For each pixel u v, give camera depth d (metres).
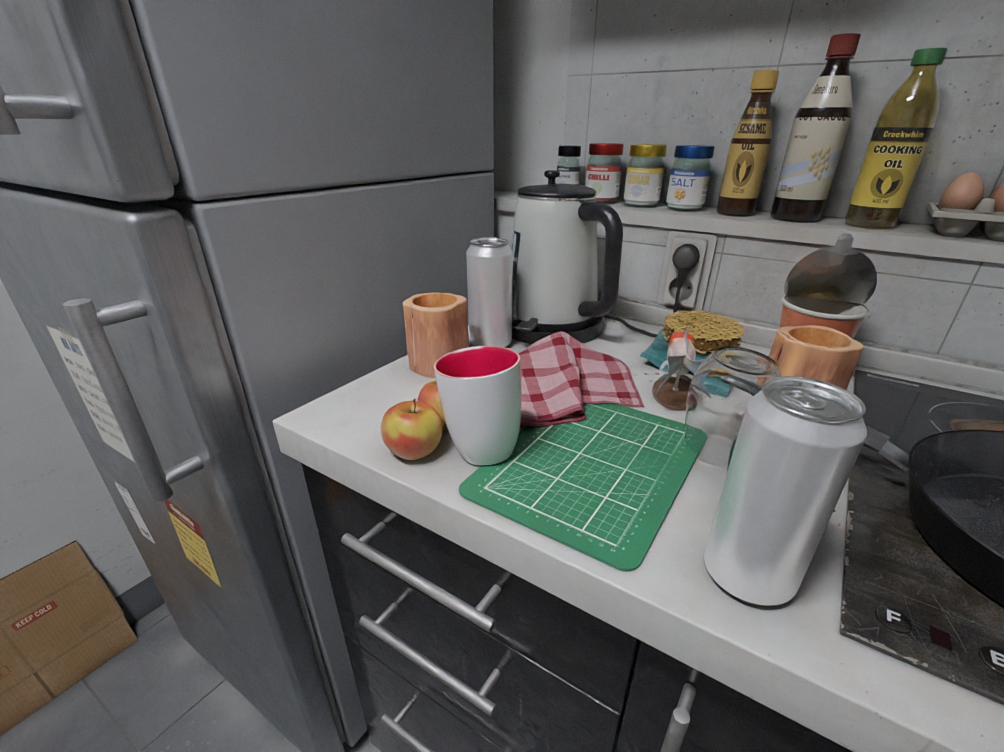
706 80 0.773
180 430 0.600
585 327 0.775
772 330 0.750
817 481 0.286
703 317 0.727
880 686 0.299
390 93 0.648
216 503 0.639
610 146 0.815
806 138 0.664
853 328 0.595
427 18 0.665
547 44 0.885
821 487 0.288
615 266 0.676
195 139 0.474
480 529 0.427
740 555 0.332
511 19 0.901
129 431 0.524
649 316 0.849
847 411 0.289
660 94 0.815
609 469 0.481
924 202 0.692
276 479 0.666
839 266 0.604
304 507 0.721
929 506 0.375
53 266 0.608
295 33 0.525
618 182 0.853
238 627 0.853
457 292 0.887
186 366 0.526
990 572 0.337
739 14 0.718
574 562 0.383
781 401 0.298
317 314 0.647
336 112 0.590
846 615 0.337
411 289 0.784
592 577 0.373
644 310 0.849
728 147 0.793
